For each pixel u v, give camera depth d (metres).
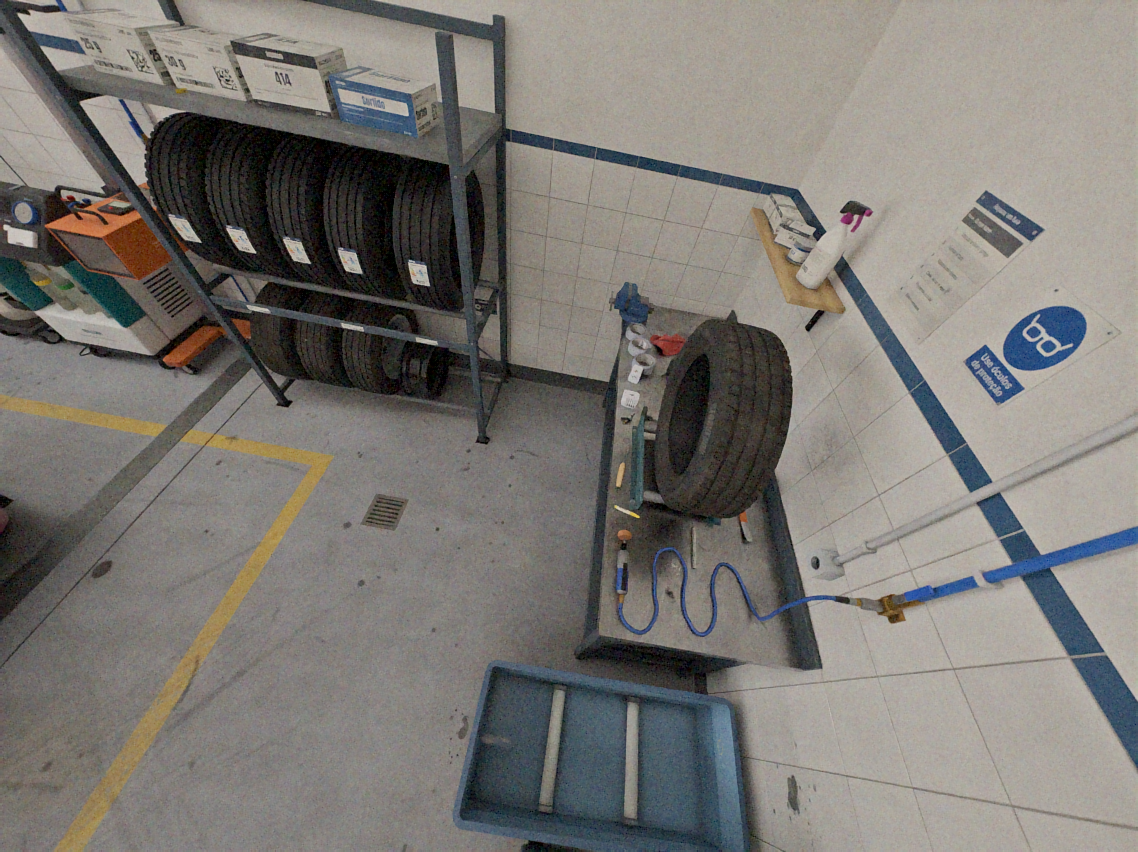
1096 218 0.664
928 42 1.120
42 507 1.923
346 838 1.384
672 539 1.328
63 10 1.541
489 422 2.648
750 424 0.925
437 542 2.089
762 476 0.965
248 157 1.467
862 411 1.112
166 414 2.342
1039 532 0.662
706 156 1.678
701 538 1.346
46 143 2.003
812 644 1.109
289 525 2.037
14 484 1.971
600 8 1.373
